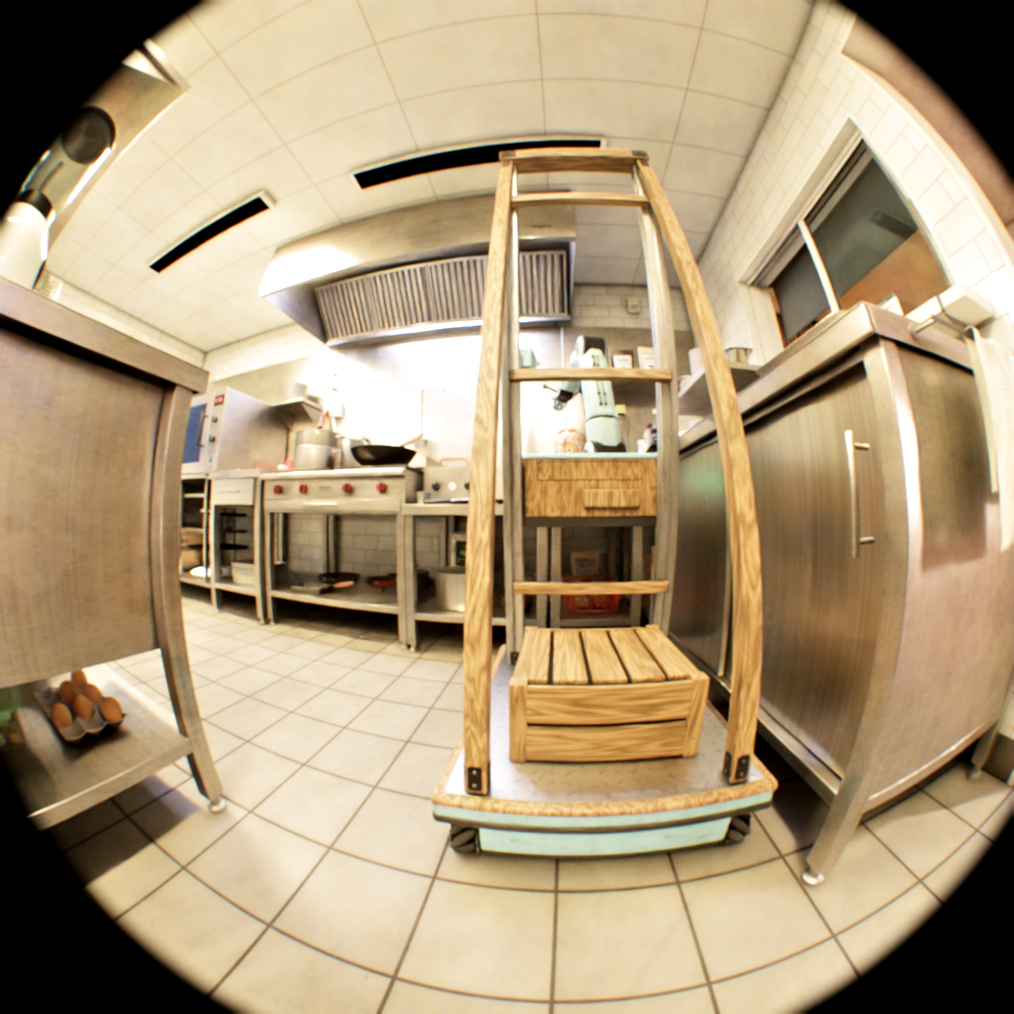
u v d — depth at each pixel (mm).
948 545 241
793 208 864
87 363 247
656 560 919
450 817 399
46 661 161
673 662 576
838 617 387
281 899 234
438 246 1440
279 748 628
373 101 812
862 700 298
